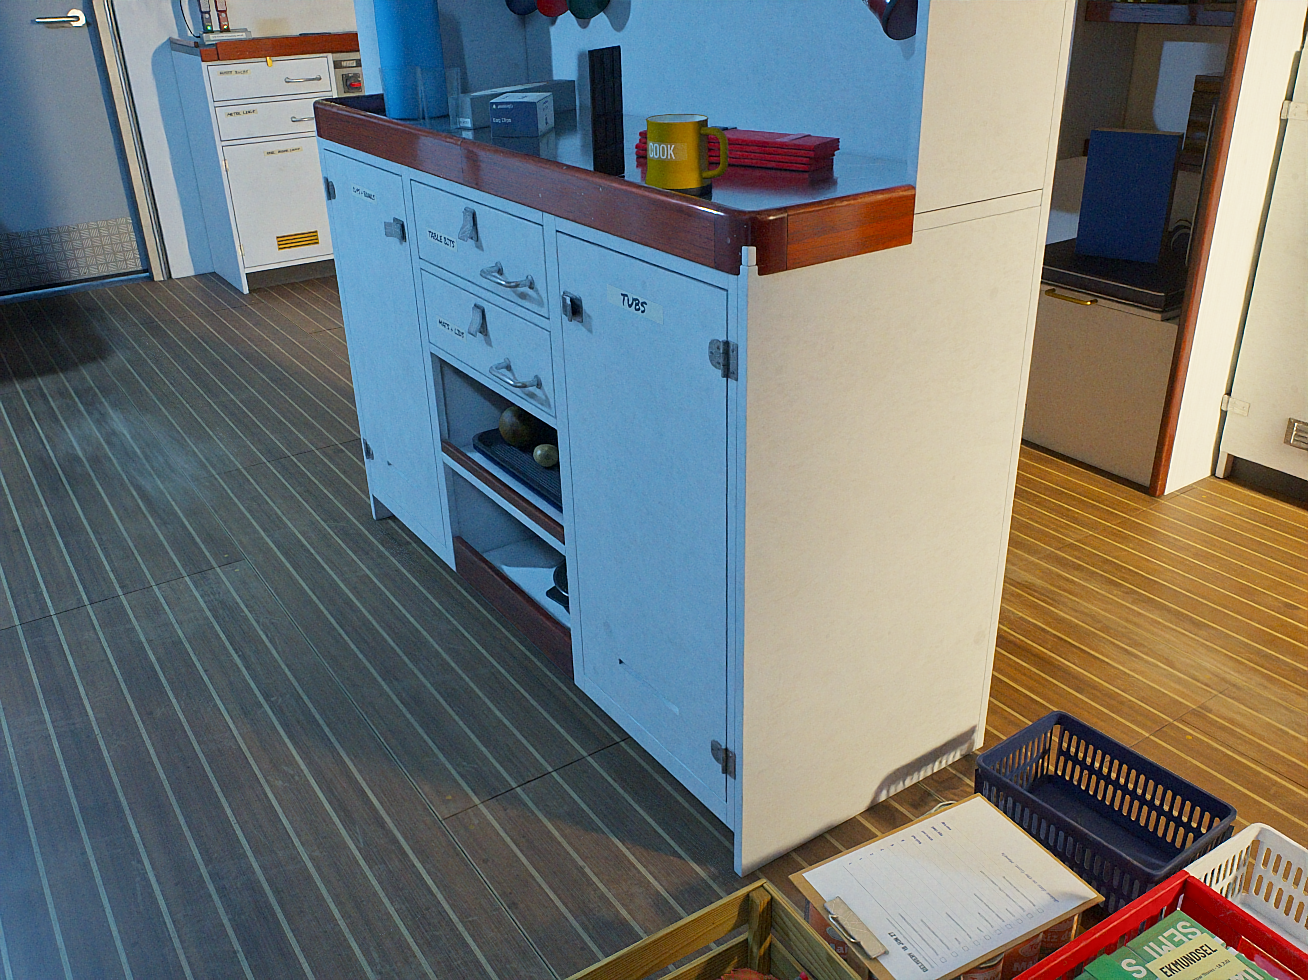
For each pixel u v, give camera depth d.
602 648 1.793
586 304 1.544
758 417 1.314
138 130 4.457
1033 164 1.429
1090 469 2.800
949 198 1.366
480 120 2.072
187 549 2.543
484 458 2.132
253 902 1.590
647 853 1.656
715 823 1.709
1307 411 2.499
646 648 1.665
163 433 3.167
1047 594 2.276
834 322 1.329
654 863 1.638
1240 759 1.810
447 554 2.290
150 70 4.381
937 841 1.501
